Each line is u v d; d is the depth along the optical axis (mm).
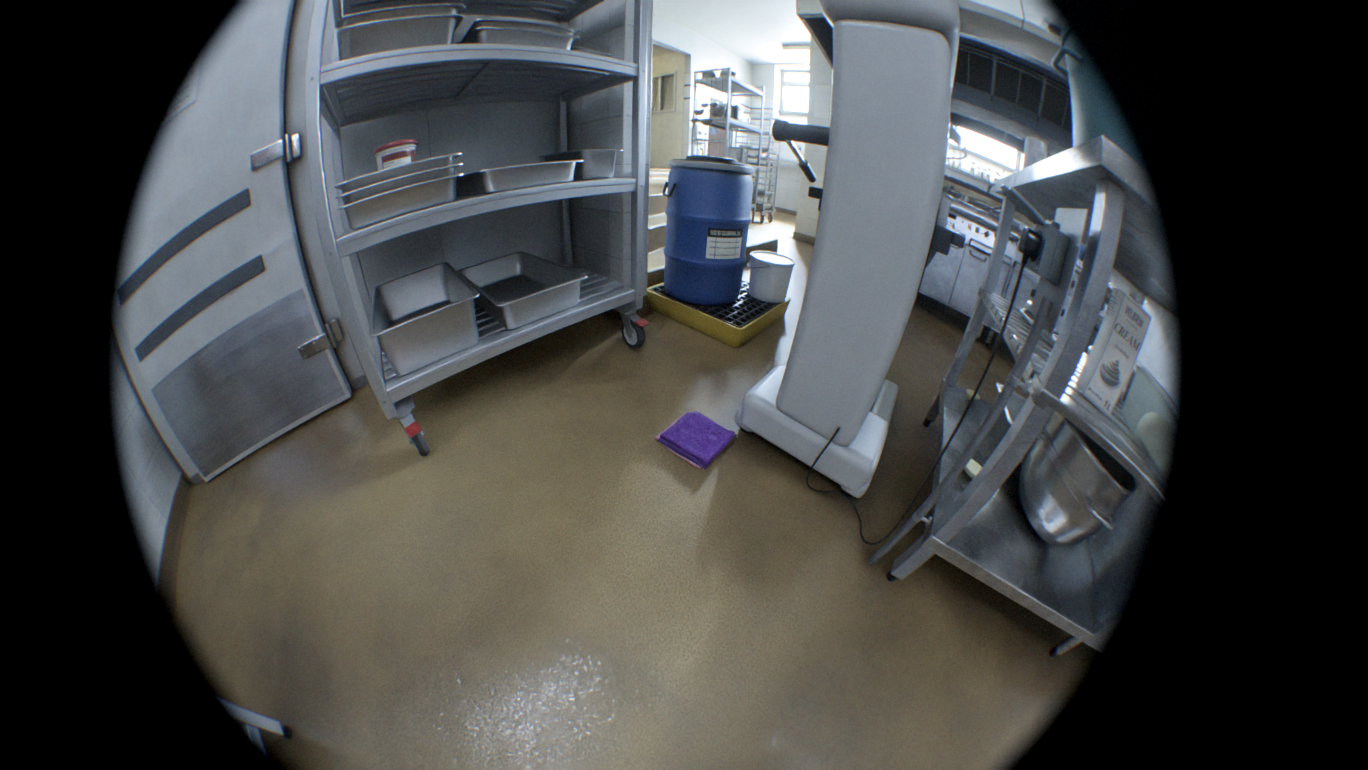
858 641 409
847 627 442
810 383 695
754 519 696
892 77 304
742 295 1571
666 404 1043
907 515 639
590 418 982
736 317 1374
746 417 875
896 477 751
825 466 724
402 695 280
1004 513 379
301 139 492
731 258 1327
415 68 454
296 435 761
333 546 494
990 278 586
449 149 952
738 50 4080
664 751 286
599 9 827
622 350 1307
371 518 598
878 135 382
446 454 820
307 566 415
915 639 366
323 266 767
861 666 362
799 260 2647
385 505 642
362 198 472
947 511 393
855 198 470
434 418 938
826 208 524
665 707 359
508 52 517
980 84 971
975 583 409
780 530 665
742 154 3454
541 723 315
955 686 225
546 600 527
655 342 1364
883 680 319
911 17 203
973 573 323
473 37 489
